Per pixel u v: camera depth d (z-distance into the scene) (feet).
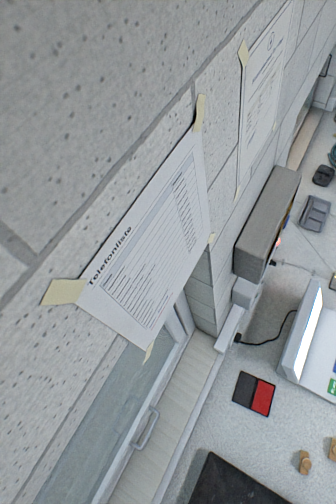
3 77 0.479
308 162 6.290
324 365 4.220
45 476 1.088
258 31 1.413
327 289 4.896
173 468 3.628
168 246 1.348
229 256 2.813
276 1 1.488
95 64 0.632
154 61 0.803
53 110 0.581
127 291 1.138
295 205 5.741
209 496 3.601
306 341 4.028
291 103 2.872
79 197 0.731
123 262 1.028
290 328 4.590
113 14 0.628
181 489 3.646
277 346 4.461
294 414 4.025
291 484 3.659
